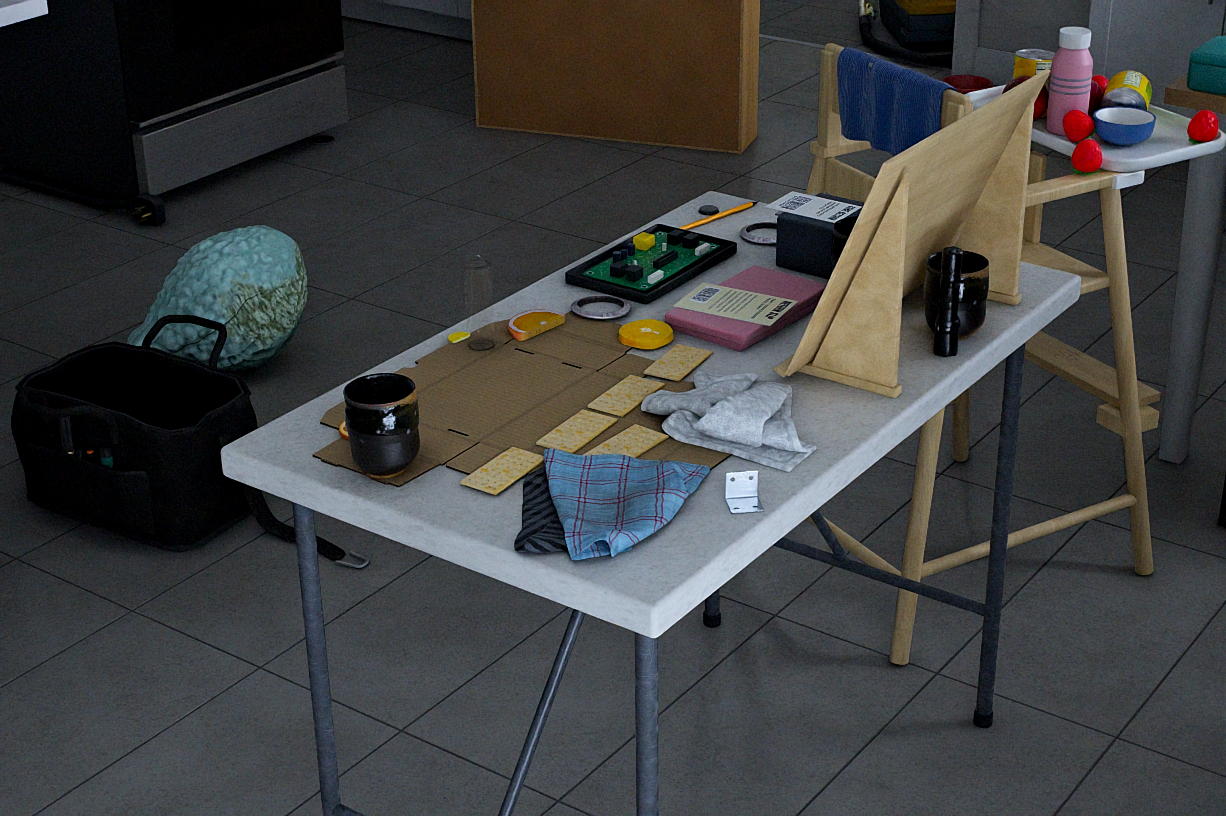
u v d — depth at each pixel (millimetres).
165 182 5024
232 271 4019
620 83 5449
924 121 2953
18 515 3631
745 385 2339
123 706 3077
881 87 3014
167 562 3472
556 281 2698
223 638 3249
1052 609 3299
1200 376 4105
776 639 3226
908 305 2609
